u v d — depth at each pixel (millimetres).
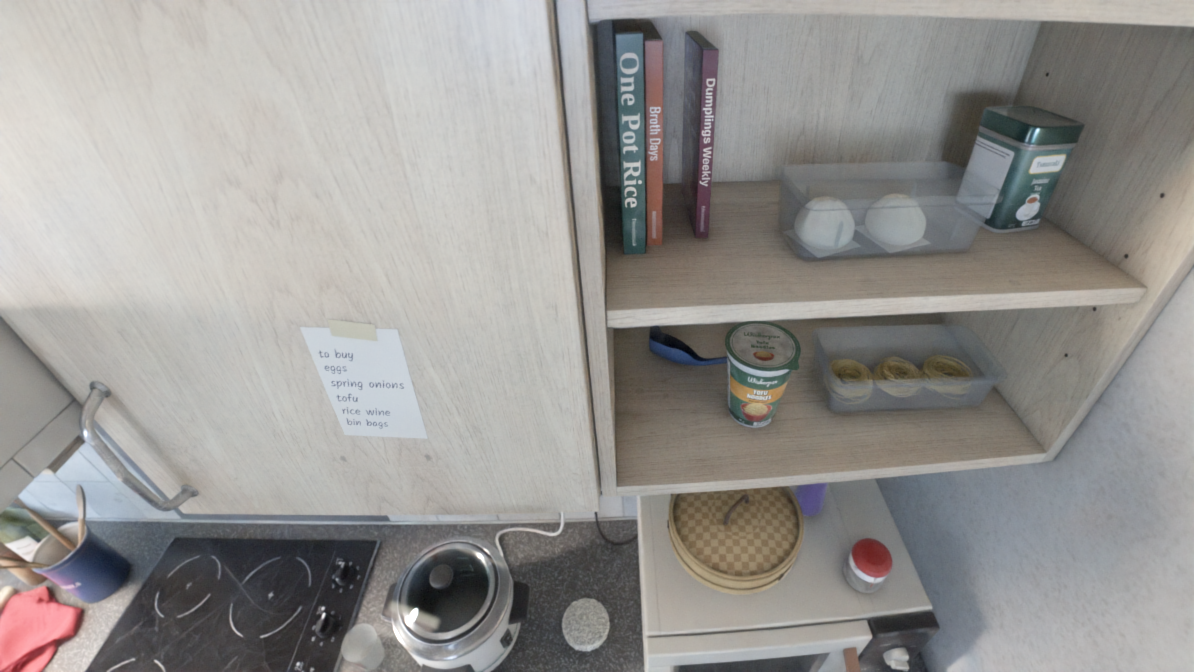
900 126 609
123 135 299
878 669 749
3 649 874
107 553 989
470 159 322
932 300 436
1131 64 431
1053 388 552
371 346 413
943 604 802
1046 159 475
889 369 668
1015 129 473
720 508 723
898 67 566
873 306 439
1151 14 294
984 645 696
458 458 503
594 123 367
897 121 605
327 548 1081
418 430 477
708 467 583
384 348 415
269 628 939
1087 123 485
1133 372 467
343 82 289
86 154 305
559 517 1129
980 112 597
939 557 817
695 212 519
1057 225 536
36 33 260
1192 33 374
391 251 361
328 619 939
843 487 857
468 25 274
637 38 390
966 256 486
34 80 275
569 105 322
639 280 472
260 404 454
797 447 598
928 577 849
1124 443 478
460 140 314
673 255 506
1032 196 501
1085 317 505
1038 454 563
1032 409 586
